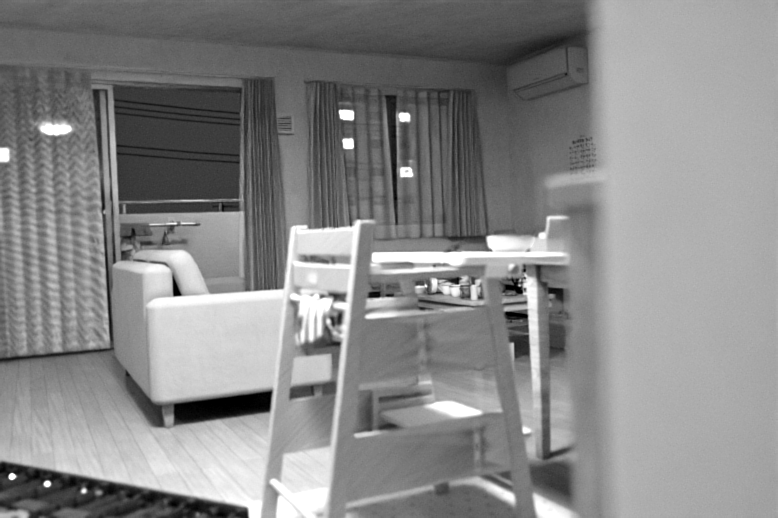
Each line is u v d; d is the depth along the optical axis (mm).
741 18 344
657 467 404
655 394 403
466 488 2268
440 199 6724
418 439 1696
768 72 333
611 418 435
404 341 1678
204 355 3167
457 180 6683
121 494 1933
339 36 5921
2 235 5184
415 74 6689
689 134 374
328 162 6157
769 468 342
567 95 6336
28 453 2854
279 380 2002
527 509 1820
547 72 6205
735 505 360
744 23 343
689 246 378
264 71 6078
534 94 6579
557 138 6481
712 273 366
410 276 1667
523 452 1813
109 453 2810
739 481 357
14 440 3057
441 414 2065
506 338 1789
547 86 6346
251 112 5891
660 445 402
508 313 7032
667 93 386
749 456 351
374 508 2131
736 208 352
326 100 6137
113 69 5512
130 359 3733
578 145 6238
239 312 3232
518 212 7047
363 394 2111
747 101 343
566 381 3804
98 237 5485
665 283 393
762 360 343
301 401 2030
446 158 6776
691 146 374
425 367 1702
